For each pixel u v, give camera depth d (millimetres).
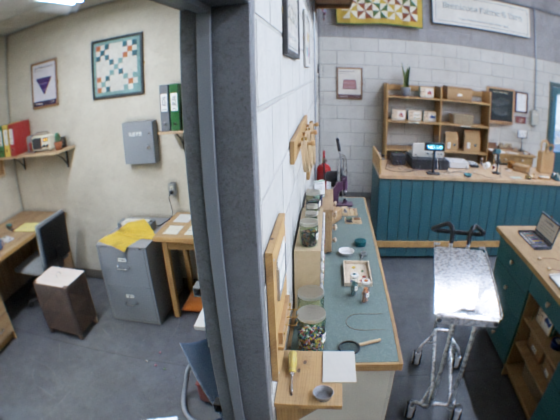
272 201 1053
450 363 2143
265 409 1025
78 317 2705
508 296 2344
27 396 2020
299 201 2033
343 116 5639
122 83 3006
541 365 1915
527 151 5484
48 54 2955
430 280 3648
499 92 5225
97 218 3481
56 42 2911
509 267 2370
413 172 3902
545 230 2269
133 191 3346
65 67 2993
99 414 2024
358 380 1421
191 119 764
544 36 4792
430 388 1967
